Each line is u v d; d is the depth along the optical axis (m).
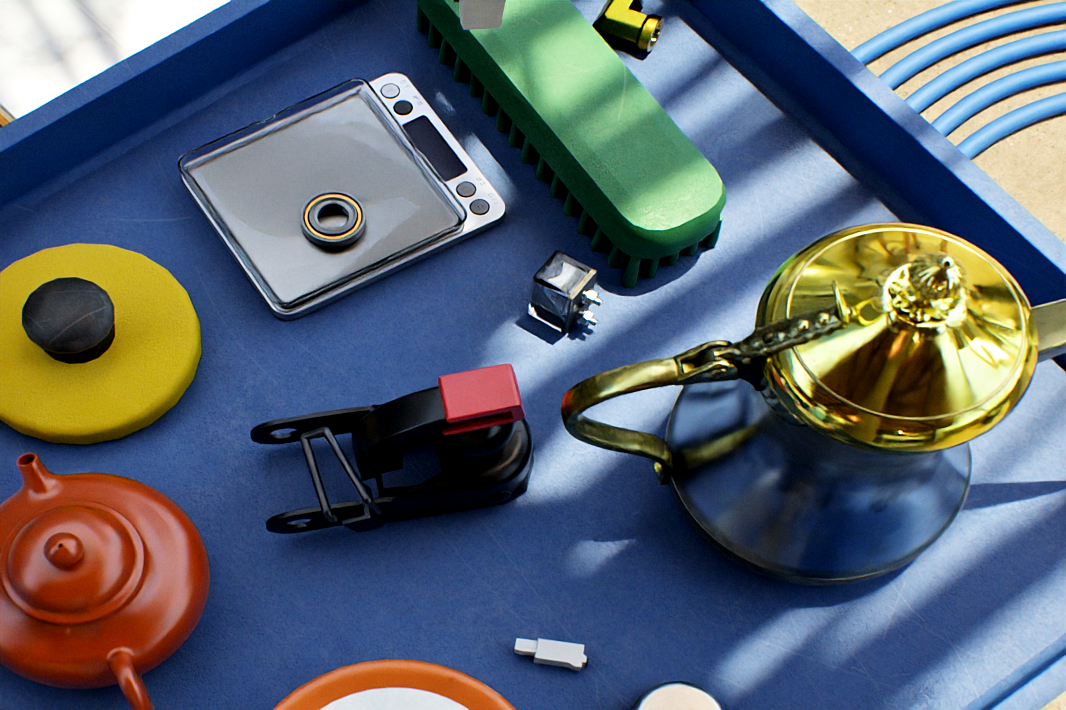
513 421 0.753
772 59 0.898
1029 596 0.808
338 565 0.814
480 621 0.804
